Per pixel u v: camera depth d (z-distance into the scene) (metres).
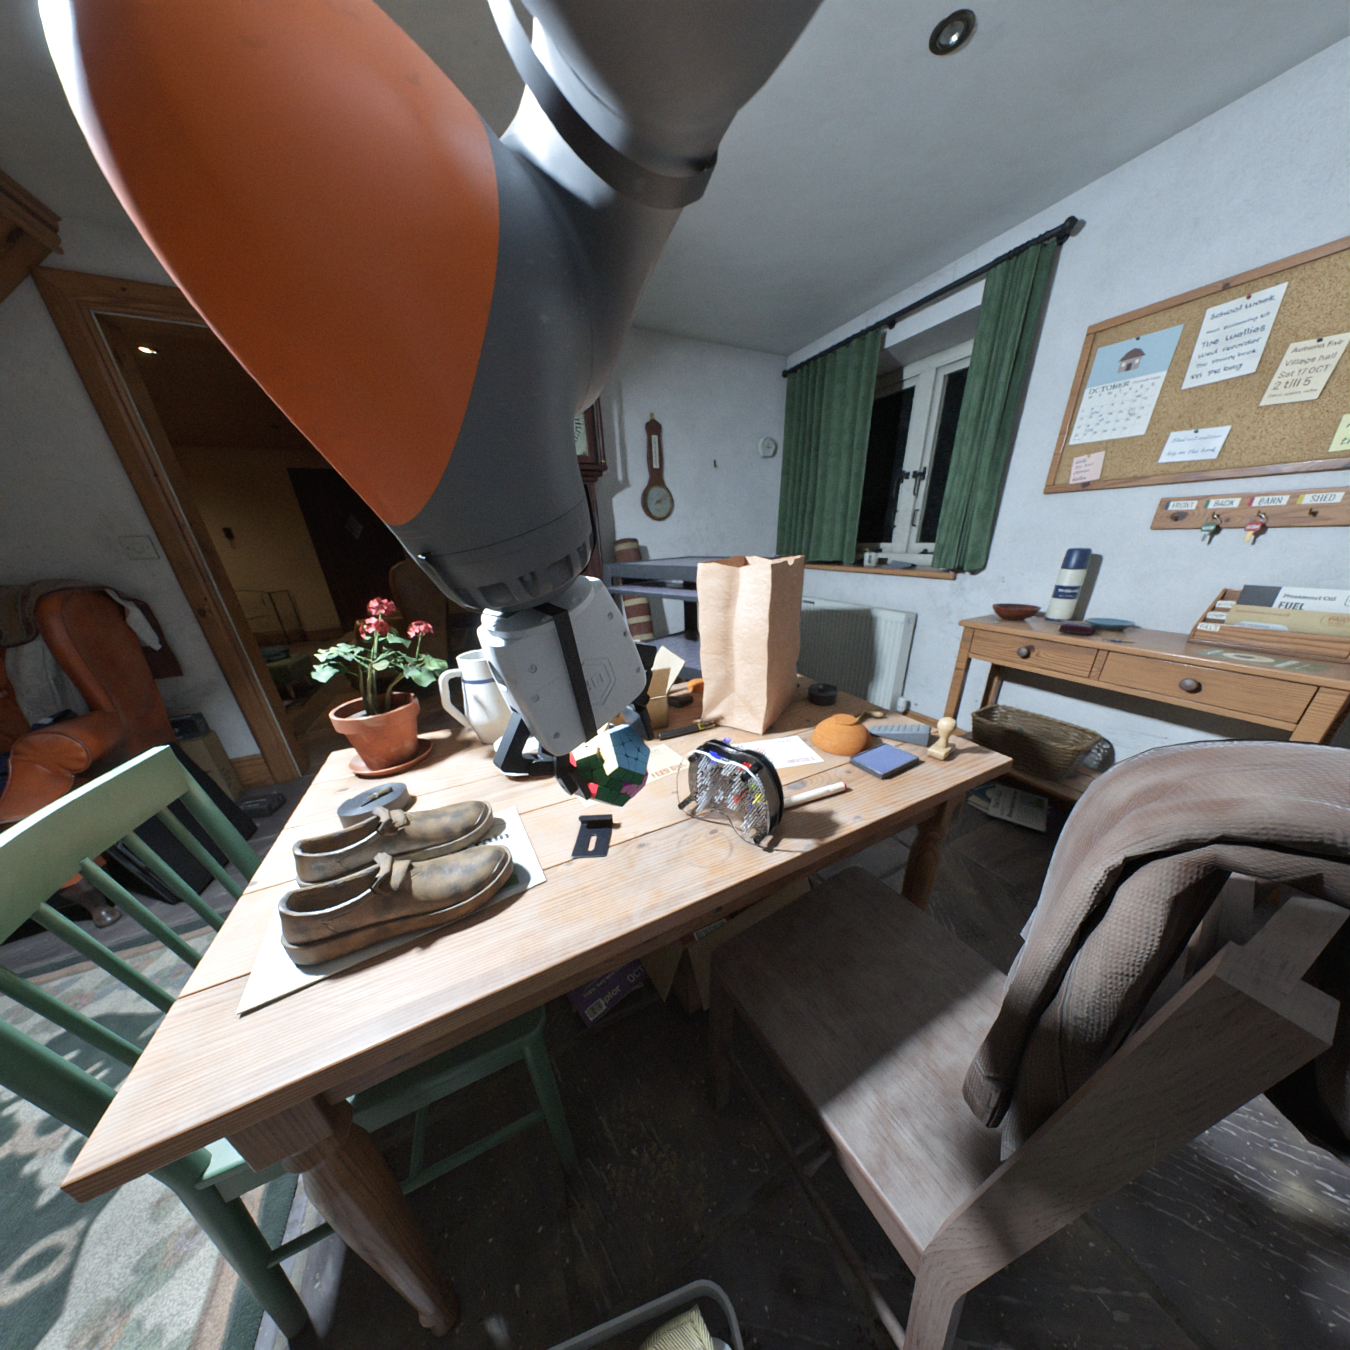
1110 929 0.301
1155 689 1.248
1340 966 0.279
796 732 0.903
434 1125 0.886
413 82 0.124
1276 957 0.209
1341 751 0.277
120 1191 0.799
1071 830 0.397
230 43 0.101
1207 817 0.268
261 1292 0.593
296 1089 0.342
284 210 0.116
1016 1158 0.322
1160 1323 0.642
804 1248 0.719
